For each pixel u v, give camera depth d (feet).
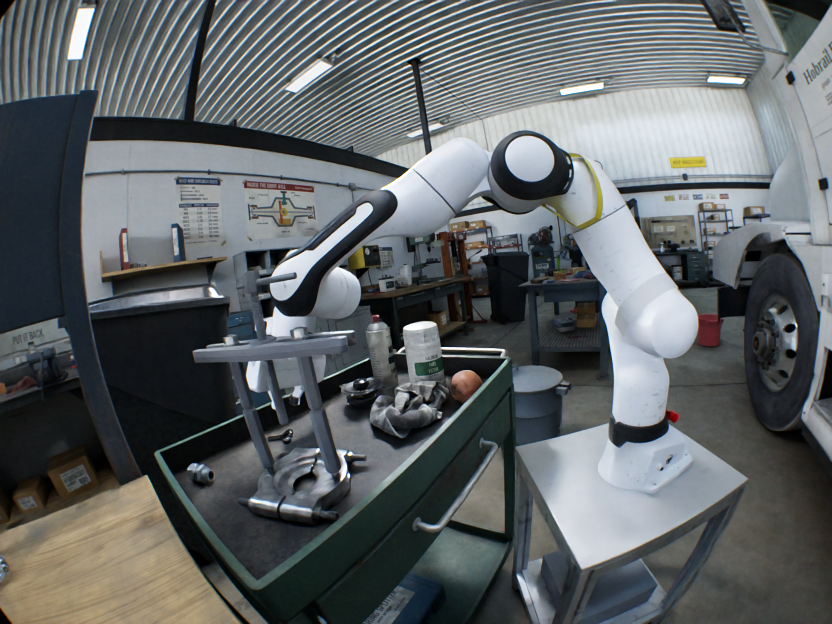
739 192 16.250
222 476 1.451
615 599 1.542
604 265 1.443
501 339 13.823
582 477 1.770
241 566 0.671
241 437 1.866
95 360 0.885
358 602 0.903
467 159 1.442
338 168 11.379
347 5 10.502
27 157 0.446
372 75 18.094
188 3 6.339
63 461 2.625
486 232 28.238
